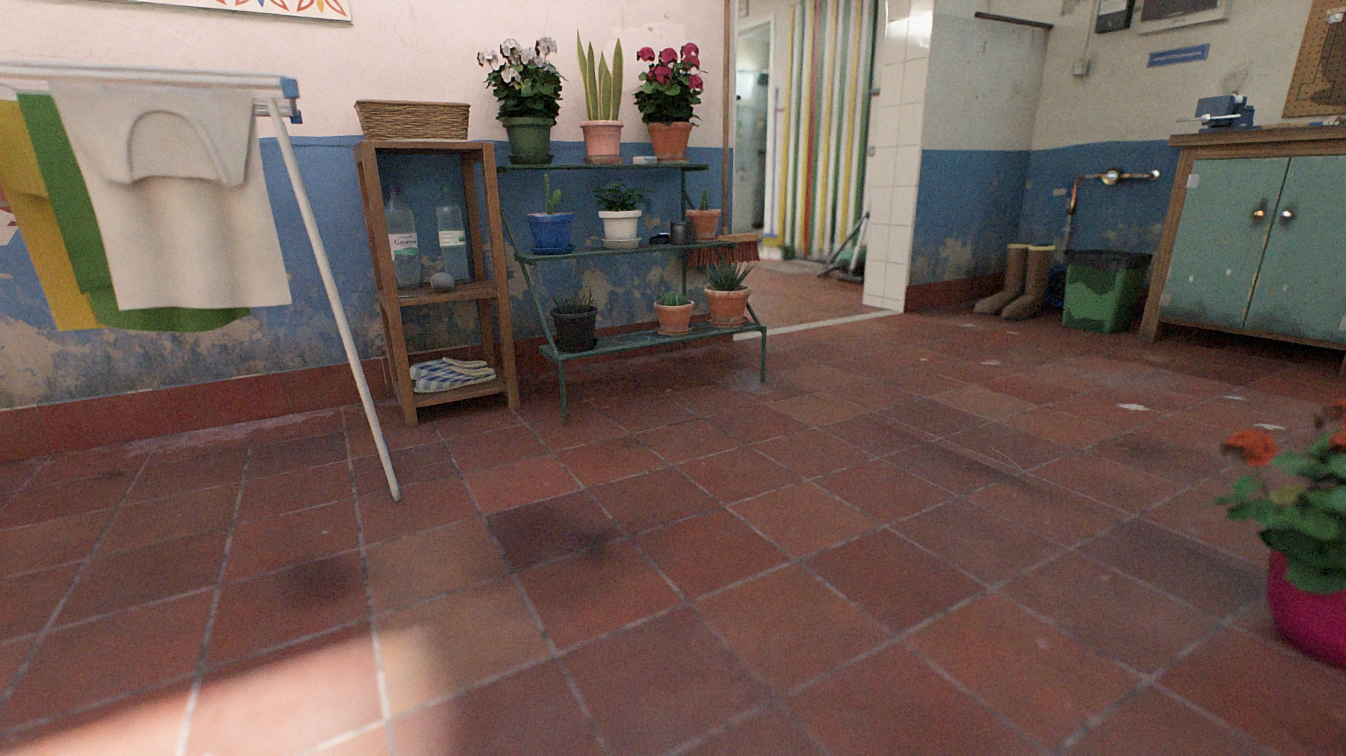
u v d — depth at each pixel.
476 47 2.028
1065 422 1.856
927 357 2.548
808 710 0.870
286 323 1.971
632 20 2.253
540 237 1.957
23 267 1.640
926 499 1.430
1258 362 2.395
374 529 1.351
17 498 1.520
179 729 0.859
